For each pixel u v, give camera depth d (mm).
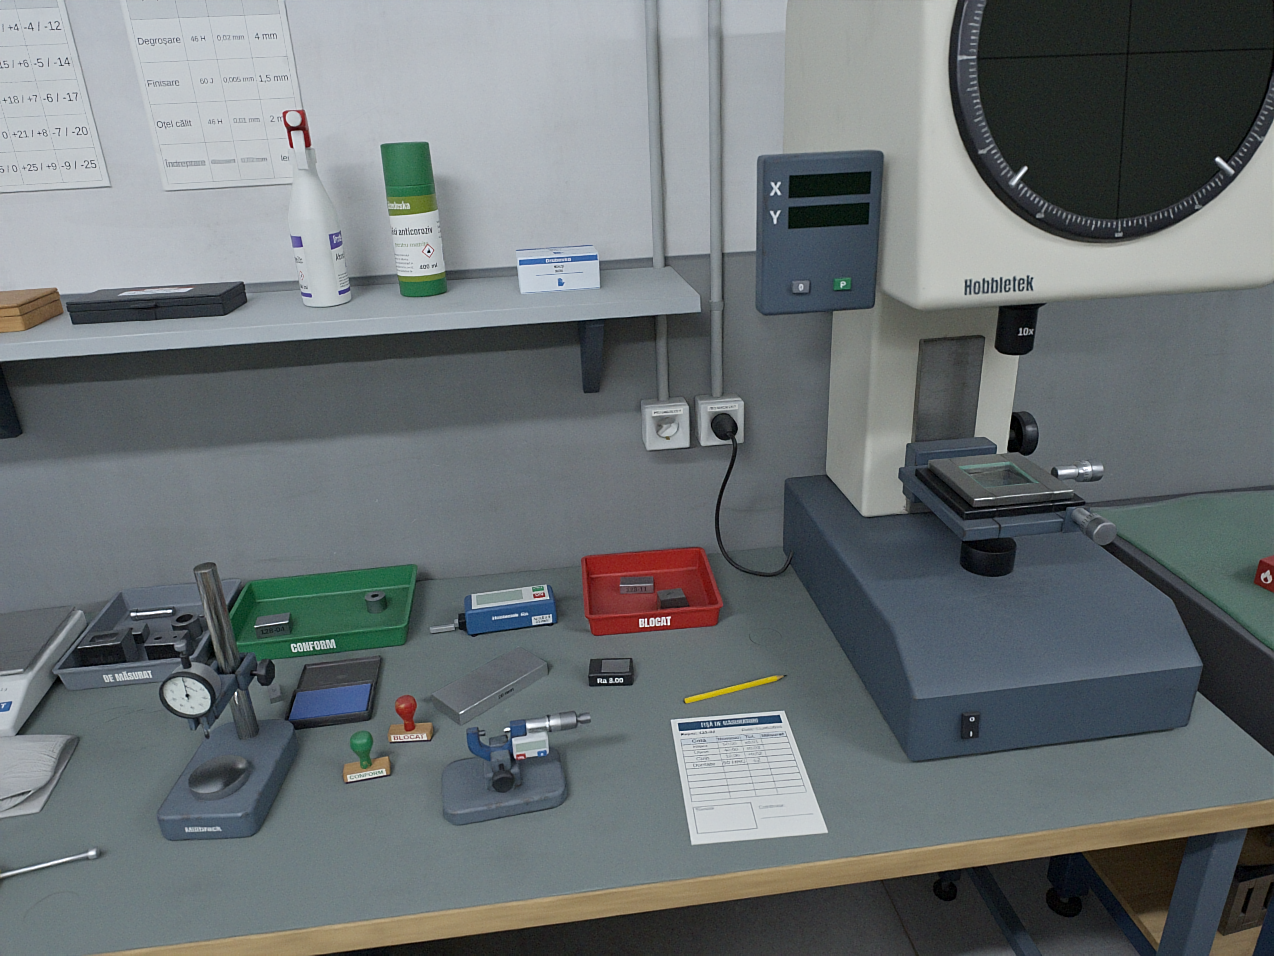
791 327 1441
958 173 831
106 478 1396
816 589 1336
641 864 921
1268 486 1596
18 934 870
